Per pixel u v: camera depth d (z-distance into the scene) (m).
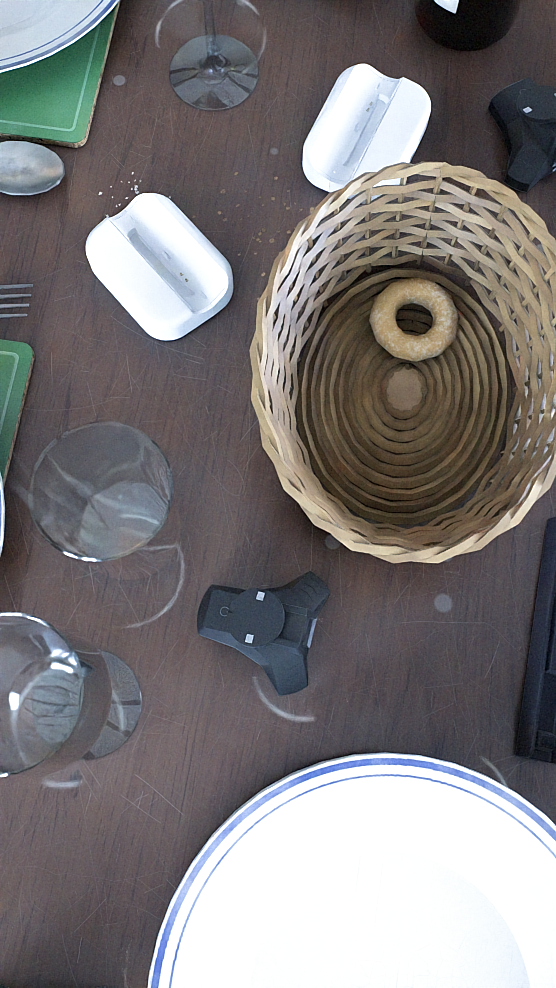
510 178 0.591
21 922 0.479
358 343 0.564
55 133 0.599
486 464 0.541
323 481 0.541
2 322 0.570
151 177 0.598
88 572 0.529
